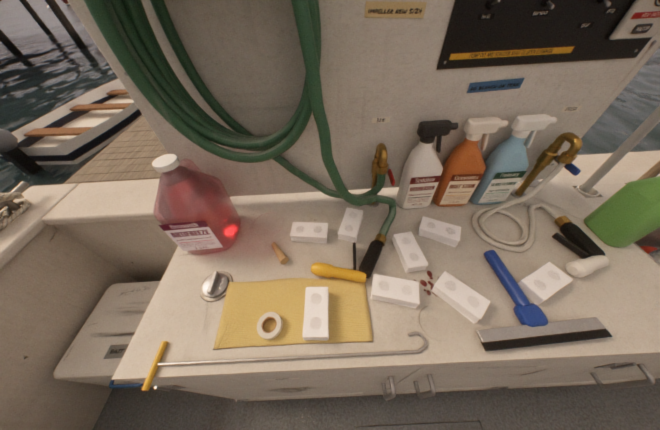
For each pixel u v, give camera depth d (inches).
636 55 18.52
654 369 25.49
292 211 28.21
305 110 16.36
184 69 17.41
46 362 34.54
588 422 38.34
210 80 18.91
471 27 16.79
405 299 19.20
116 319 38.60
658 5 15.84
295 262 23.31
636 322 18.25
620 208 21.71
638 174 30.07
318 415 40.39
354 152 24.55
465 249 23.49
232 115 21.13
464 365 18.26
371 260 21.72
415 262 21.50
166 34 15.78
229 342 18.44
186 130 16.14
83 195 36.95
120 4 12.43
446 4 15.91
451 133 23.29
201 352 18.14
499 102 21.12
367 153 24.70
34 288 33.63
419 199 26.33
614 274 21.01
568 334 17.39
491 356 17.13
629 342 17.35
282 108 20.82
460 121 22.36
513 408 39.92
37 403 33.26
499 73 19.30
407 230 25.46
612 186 28.77
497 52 18.01
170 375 17.18
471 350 17.44
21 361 31.83
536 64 18.89
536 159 26.10
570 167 23.06
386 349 17.73
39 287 34.20
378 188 24.06
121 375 17.32
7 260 30.19
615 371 25.58
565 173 35.54
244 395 31.47
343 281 21.56
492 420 39.00
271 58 17.92
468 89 20.13
